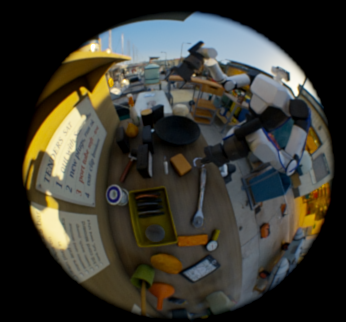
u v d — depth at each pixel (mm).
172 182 382
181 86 332
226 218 322
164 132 504
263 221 991
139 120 511
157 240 234
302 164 349
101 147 315
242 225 995
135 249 229
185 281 158
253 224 986
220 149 295
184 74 264
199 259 229
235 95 1332
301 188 916
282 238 639
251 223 999
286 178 749
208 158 337
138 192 330
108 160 385
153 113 465
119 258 184
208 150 319
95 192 240
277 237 717
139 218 295
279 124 277
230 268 183
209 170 425
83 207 153
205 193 372
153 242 251
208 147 326
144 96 1284
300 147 120
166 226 293
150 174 355
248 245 798
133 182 364
